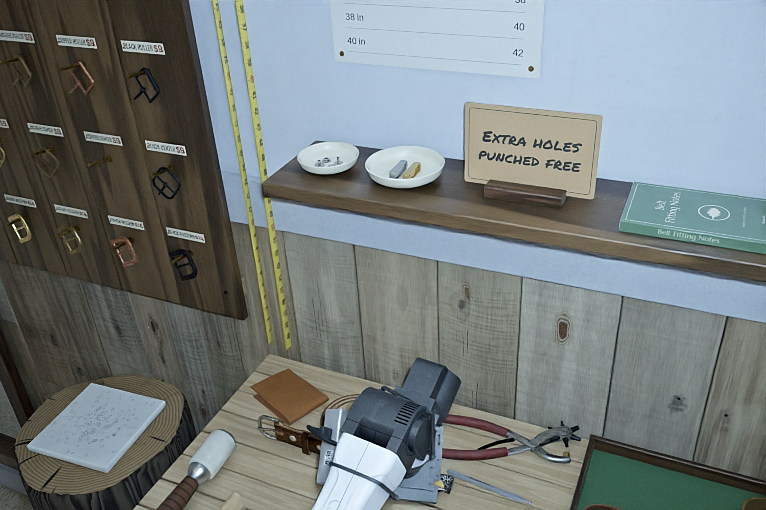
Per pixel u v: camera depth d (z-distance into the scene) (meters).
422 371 0.825
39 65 1.268
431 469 0.901
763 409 1.056
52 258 1.547
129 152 1.284
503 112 0.903
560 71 0.932
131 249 1.382
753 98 0.853
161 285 1.436
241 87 1.157
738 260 0.793
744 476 1.074
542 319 1.140
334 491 0.707
